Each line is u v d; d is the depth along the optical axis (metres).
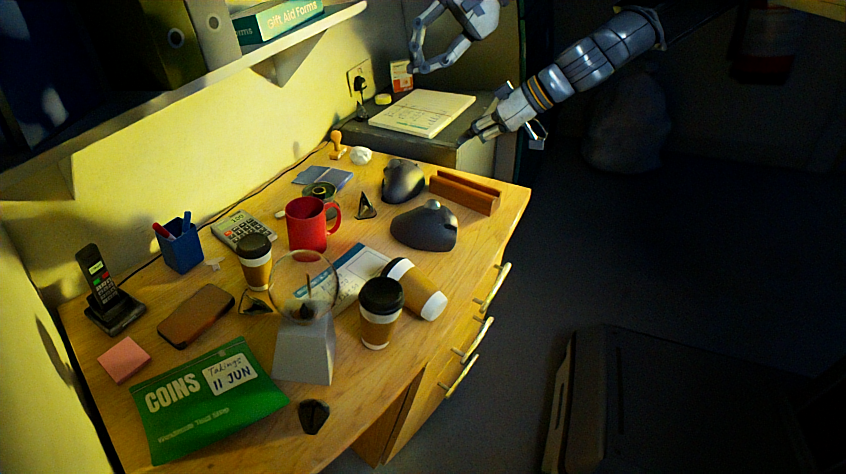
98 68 0.729
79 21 0.698
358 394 0.334
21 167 0.493
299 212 0.637
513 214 0.361
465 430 0.499
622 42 0.150
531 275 0.652
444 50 0.829
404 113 0.752
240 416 0.385
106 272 0.685
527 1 0.515
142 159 0.798
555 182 0.792
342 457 0.670
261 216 0.783
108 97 0.678
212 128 0.825
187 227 0.731
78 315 0.768
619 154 0.536
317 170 0.810
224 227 0.789
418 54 0.352
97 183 0.786
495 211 0.394
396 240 0.502
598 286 0.441
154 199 0.829
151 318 0.665
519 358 0.518
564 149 0.848
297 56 0.739
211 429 0.388
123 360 0.586
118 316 0.682
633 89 0.461
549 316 0.521
